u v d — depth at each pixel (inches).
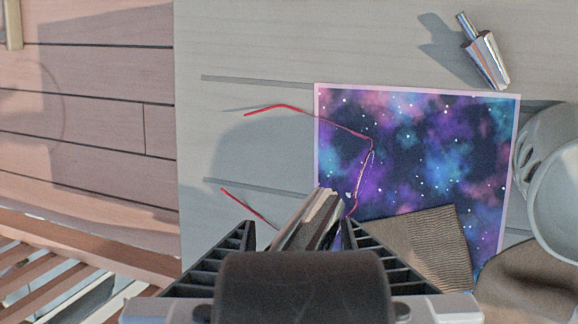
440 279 16.98
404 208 17.19
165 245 51.46
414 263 17.38
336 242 18.62
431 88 15.73
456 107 15.55
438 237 16.77
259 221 19.77
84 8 47.45
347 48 16.49
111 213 53.47
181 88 19.54
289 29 17.11
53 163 55.26
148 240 52.27
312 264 3.55
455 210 16.42
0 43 53.91
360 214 17.92
